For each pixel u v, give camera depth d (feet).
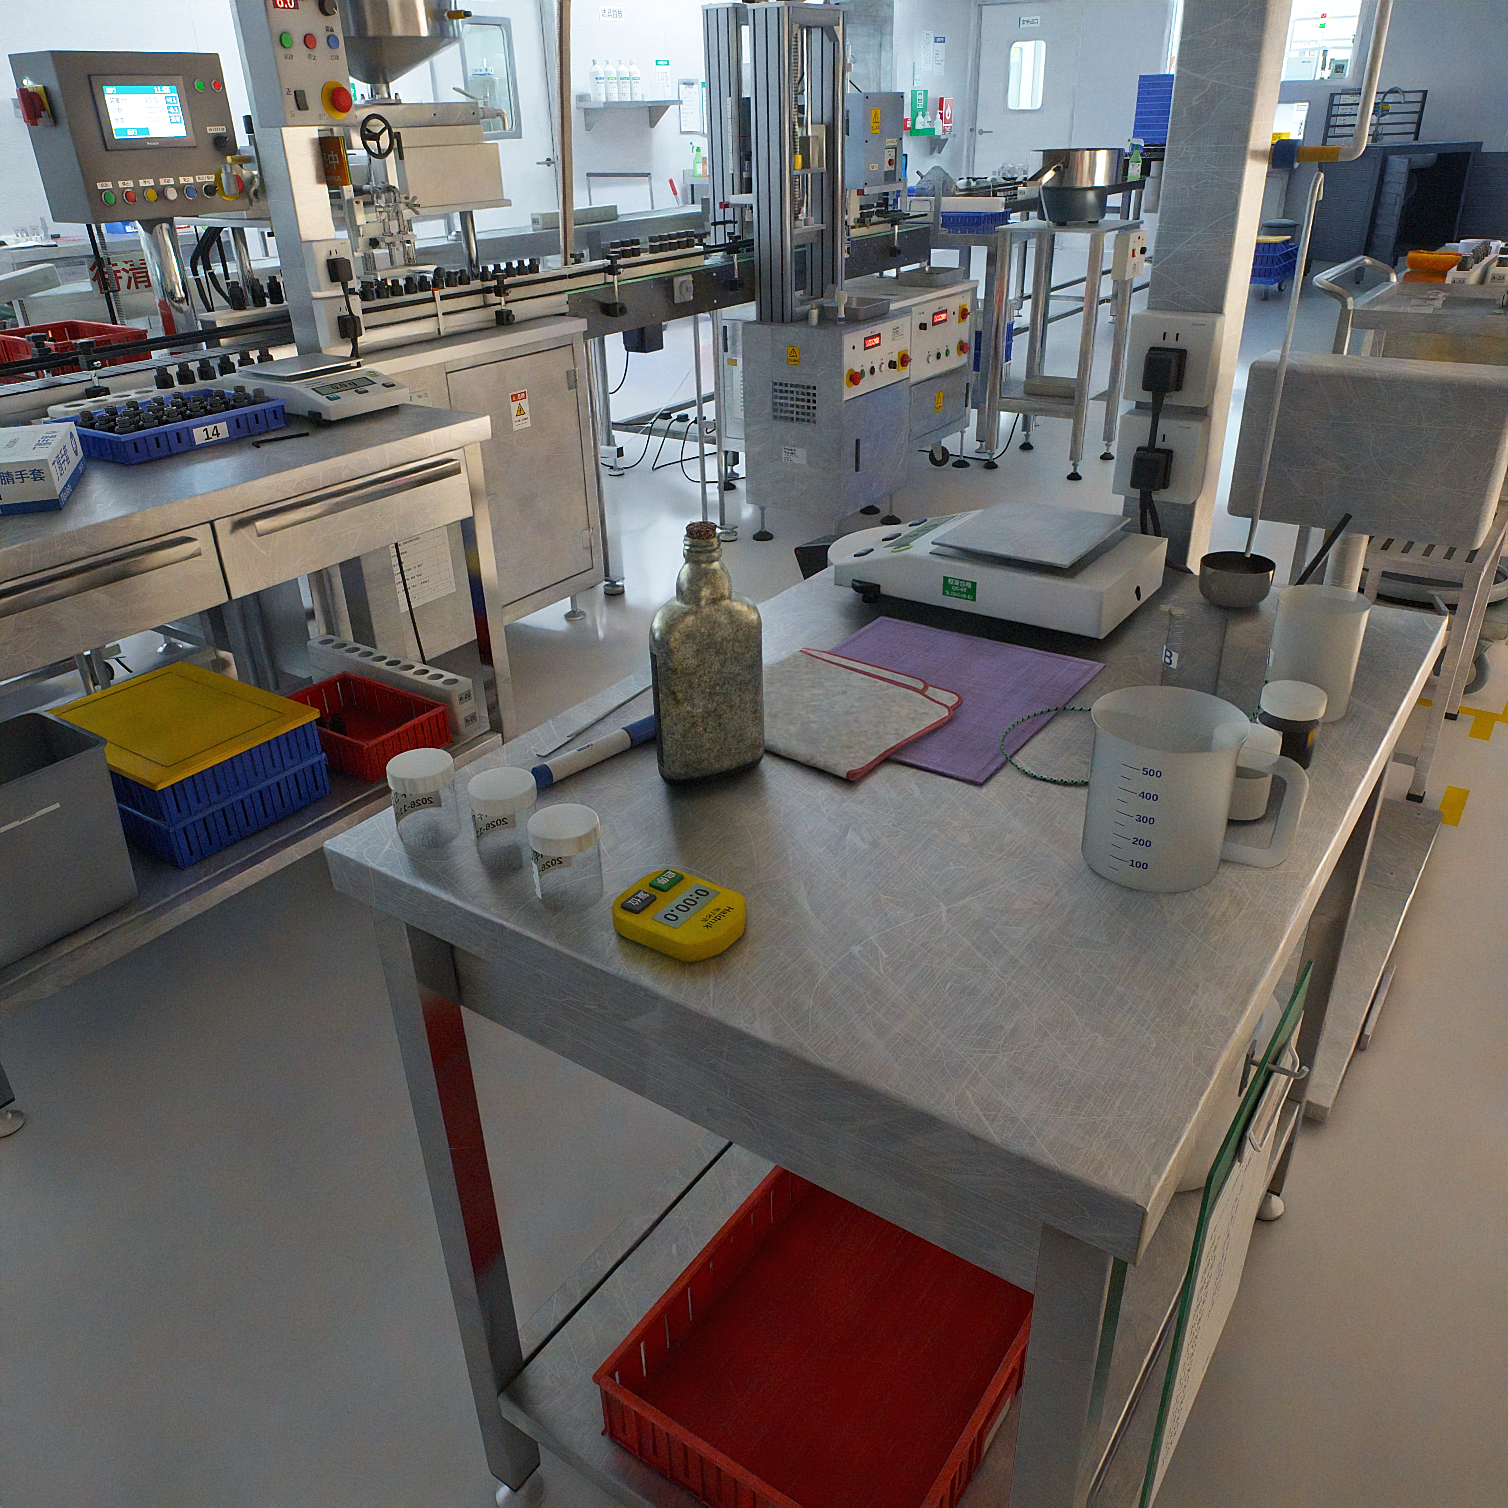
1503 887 7.098
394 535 6.631
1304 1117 5.552
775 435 12.500
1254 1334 4.589
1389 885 6.918
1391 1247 4.916
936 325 14.054
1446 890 7.088
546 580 10.576
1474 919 6.834
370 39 8.348
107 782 5.884
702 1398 3.695
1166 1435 2.528
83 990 6.624
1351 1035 5.823
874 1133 2.153
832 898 2.611
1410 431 3.811
